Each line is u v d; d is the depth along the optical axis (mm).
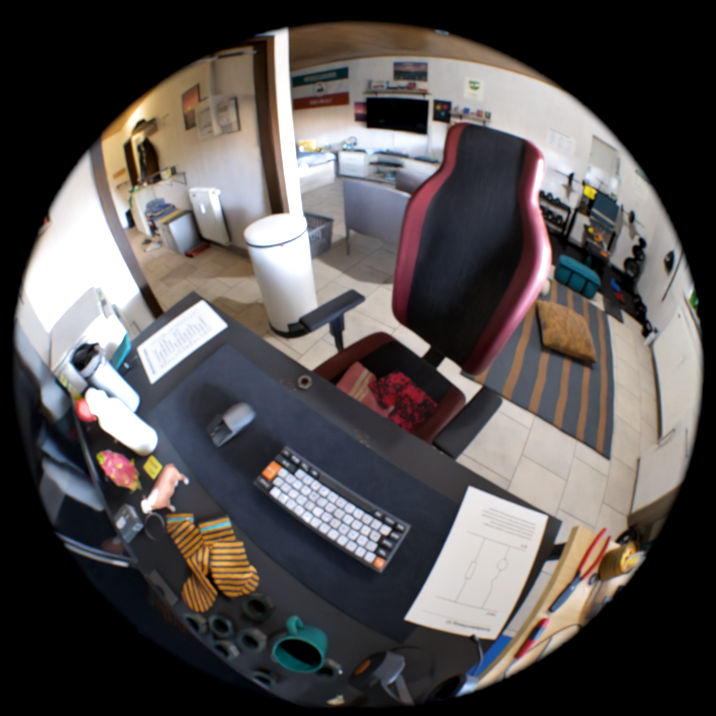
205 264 2434
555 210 2793
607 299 2143
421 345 1714
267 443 567
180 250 2586
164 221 2358
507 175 494
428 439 820
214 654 178
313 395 643
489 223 615
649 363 1594
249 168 1585
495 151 473
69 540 132
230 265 2374
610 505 971
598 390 1453
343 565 416
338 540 418
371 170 3947
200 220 2340
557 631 215
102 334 694
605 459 1156
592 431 1272
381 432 585
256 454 550
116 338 757
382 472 528
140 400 616
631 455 1127
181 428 581
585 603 235
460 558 412
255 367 692
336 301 961
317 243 2253
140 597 184
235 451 553
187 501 477
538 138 2163
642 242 1779
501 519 451
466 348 878
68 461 273
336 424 598
